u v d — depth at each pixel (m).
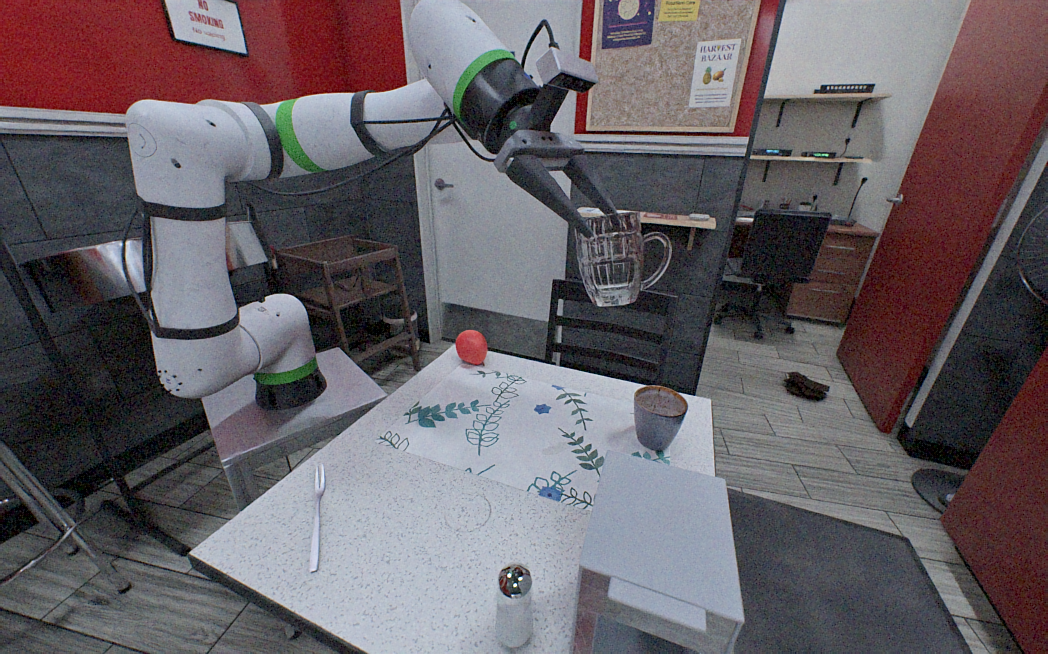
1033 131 1.332
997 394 1.537
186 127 0.549
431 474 0.585
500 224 2.181
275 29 1.737
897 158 2.954
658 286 1.888
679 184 1.695
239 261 1.168
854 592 1.173
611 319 2.043
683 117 1.586
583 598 0.286
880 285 2.154
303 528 0.498
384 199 2.317
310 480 0.568
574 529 0.507
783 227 2.466
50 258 0.943
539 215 2.075
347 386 1.022
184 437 1.681
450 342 2.599
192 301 0.650
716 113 1.539
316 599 0.421
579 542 0.491
